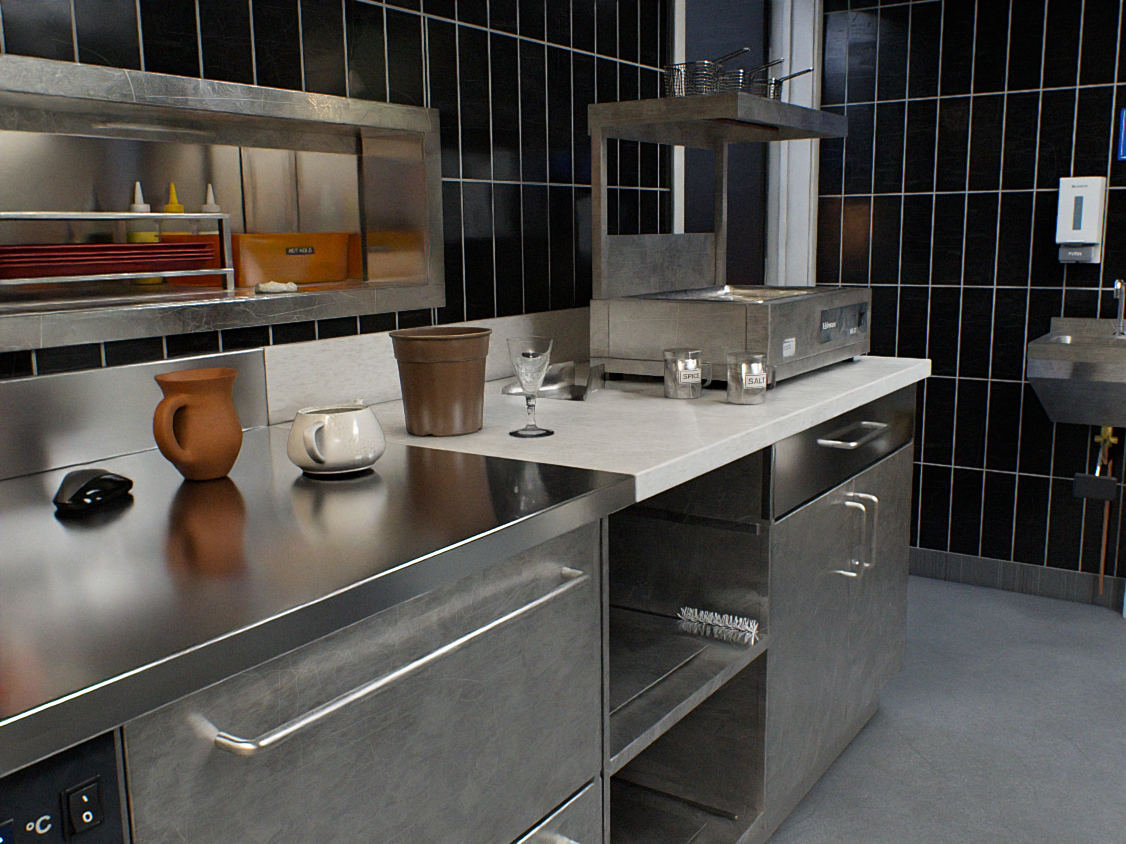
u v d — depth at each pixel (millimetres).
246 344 1754
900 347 3682
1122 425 3152
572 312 2511
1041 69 3314
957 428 3619
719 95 2008
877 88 3593
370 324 1989
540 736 1317
